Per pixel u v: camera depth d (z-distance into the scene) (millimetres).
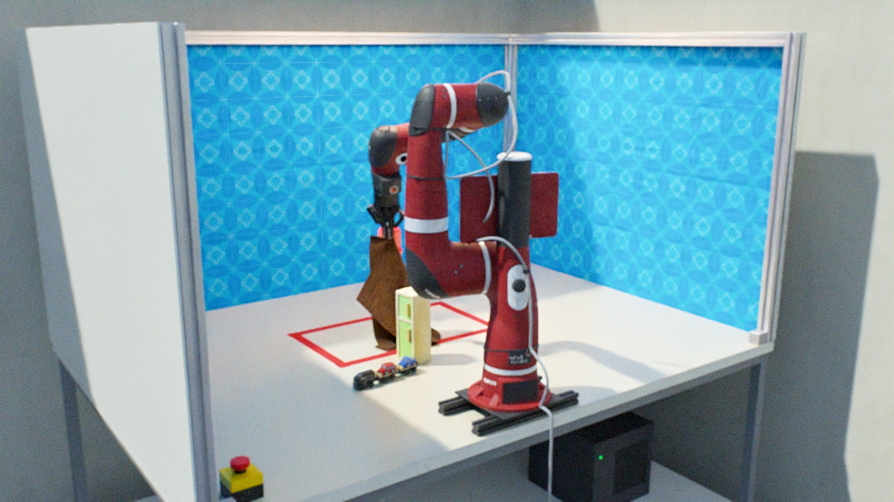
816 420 2779
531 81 3359
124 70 1535
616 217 3088
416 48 3163
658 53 2828
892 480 2587
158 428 1693
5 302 2789
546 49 3264
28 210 2771
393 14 3377
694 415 3216
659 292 2971
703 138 2728
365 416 2080
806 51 2633
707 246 2775
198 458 1546
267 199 2930
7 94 2668
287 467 1831
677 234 2870
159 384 1641
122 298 1784
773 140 2525
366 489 1790
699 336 2651
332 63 2972
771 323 2602
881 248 2518
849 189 2576
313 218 3050
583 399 2183
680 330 2706
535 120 3373
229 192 2843
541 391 2117
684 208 2830
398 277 2519
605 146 3083
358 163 3115
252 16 3058
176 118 1400
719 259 2744
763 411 2950
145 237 1576
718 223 2727
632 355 2489
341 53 2985
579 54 3125
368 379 2241
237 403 2152
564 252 3343
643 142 2935
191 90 2700
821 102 2614
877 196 2506
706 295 2807
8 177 2718
